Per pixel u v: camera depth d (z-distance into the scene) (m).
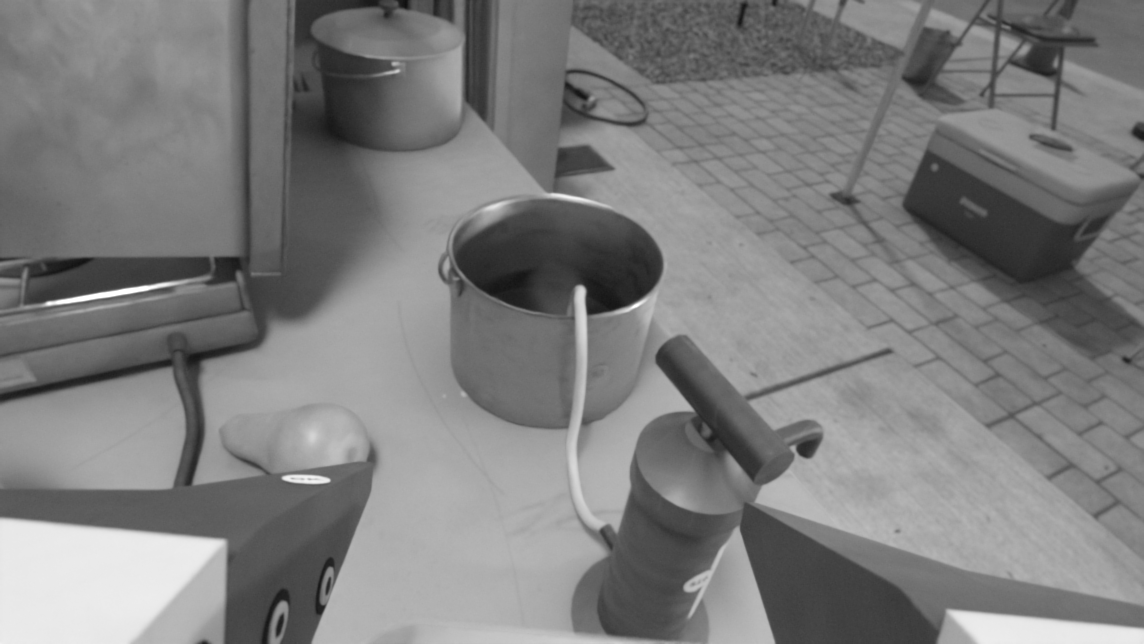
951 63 4.214
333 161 0.874
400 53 0.836
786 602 0.107
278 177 0.507
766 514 0.119
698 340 1.855
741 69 3.672
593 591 0.454
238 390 0.564
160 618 0.053
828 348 1.896
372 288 0.687
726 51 3.877
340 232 0.755
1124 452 1.716
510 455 0.545
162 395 0.550
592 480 0.536
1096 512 1.554
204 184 0.495
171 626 0.055
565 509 0.513
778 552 0.112
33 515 0.069
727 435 0.297
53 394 0.538
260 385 0.571
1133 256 2.535
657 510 0.329
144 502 0.076
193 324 0.552
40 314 0.496
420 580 0.456
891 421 1.701
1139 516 1.562
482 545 0.481
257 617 0.074
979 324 2.076
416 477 0.519
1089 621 0.075
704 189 2.539
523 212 0.622
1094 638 0.067
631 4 4.384
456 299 0.538
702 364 0.319
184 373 0.529
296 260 0.707
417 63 0.847
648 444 0.340
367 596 0.443
